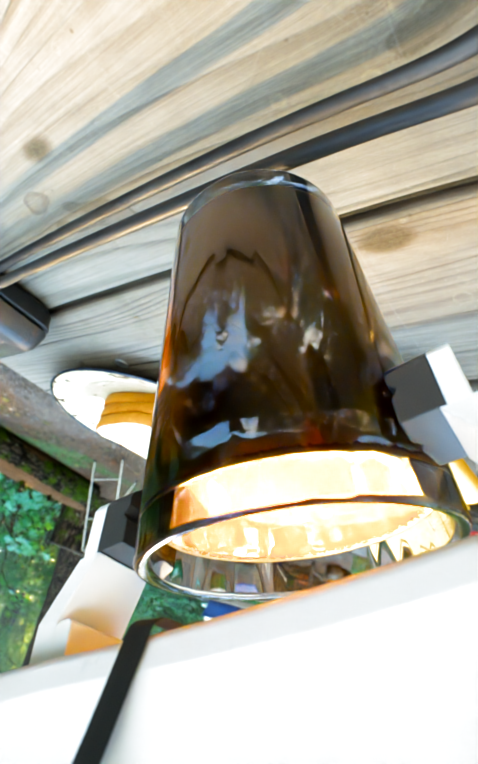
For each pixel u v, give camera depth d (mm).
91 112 230
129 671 78
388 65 175
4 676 100
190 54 192
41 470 4297
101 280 358
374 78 169
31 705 88
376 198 231
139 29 188
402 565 65
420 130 194
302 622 68
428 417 90
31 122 244
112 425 519
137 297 365
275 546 139
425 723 51
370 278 280
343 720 56
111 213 270
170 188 262
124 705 76
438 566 62
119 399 526
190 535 125
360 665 59
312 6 165
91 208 293
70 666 90
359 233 253
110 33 193
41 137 251
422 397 92
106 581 123
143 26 187
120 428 521
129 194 255
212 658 72
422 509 124
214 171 244
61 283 377
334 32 170
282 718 60
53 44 204
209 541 130
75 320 424
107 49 199
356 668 59
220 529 123
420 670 54
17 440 4112
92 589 120
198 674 72
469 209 221
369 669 58
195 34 184
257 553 143
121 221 236
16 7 197
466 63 167
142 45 193
